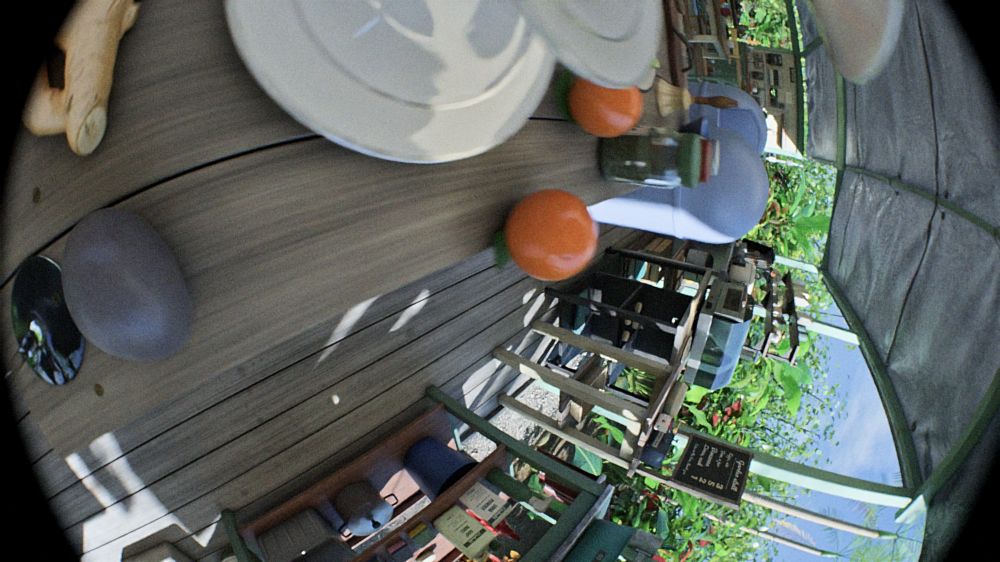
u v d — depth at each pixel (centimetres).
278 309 15.8
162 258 7.7
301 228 16.0
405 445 114.8
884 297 158.3
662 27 51.9
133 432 40.7
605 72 11.7
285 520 74.2
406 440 114.8
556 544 71.4
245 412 74.8
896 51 76.3
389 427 123.4
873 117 155.1
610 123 28.1
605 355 159.9
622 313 159.7
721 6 195.8
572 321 199.6
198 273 11.6
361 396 110.4
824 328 211.5
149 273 6.8
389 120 16.3
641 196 109.6
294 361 87.7
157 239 7.7
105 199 6.2
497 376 173.9
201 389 62.5
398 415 126.1
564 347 199.9
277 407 84.0
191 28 7.0
